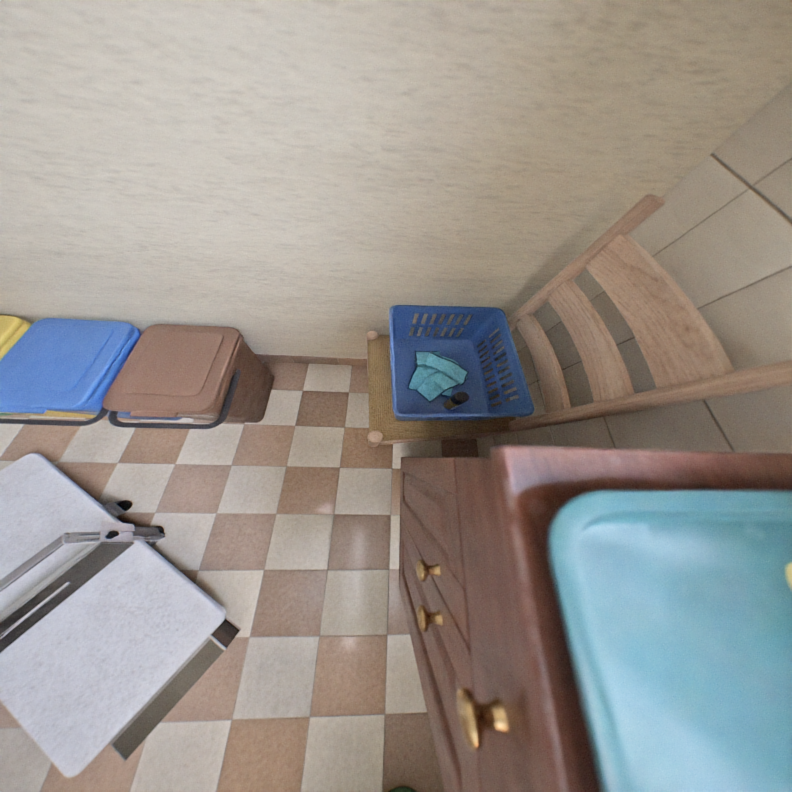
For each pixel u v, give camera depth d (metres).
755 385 0.232
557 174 0.366
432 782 0.617
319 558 0.806
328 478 0.917
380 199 0.407
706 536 0.169
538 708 0.132
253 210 0.430
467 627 0.254
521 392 0.493
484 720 0.178
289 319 0.775
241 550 0.801
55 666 0.603
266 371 0.987
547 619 0.145
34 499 0.752
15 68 0.276
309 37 0.251
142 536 0.730
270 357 1.070
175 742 0.617
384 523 0.864
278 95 0.292
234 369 0.716
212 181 0.386
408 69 0.270
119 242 0.503
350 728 0.647
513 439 0.755
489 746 0.198
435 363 0.613
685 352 0.292
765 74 0.268
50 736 0.555
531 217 0.431
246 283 0.615
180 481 0.879
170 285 0.629
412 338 0.691
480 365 0.656
